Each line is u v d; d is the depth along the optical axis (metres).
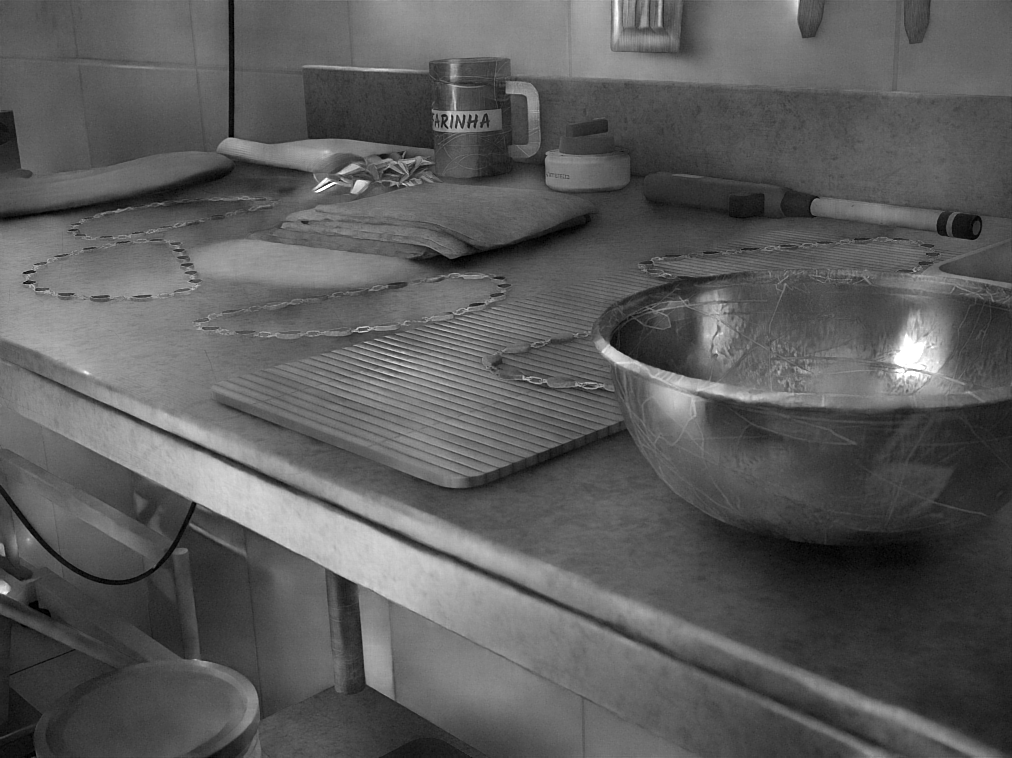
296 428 0.517
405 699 1.626
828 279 0.494
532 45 1.206
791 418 0.359
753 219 0.911
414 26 1.321
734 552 0.399
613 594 0.376
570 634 0.392
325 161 1.188
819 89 0.968
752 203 0.898
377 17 1.360
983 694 0.318
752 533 0.412
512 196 0.901
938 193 0.915
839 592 0.371
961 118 0.890
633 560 0.396
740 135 1.026
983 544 0.398
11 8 1.991
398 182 1.012
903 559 0.390
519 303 0.687
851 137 0.955
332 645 1.567
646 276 0.736
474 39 1.261
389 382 0.562
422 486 0.459
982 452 0.362
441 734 1.489
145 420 0.572
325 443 0.505
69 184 1.095
